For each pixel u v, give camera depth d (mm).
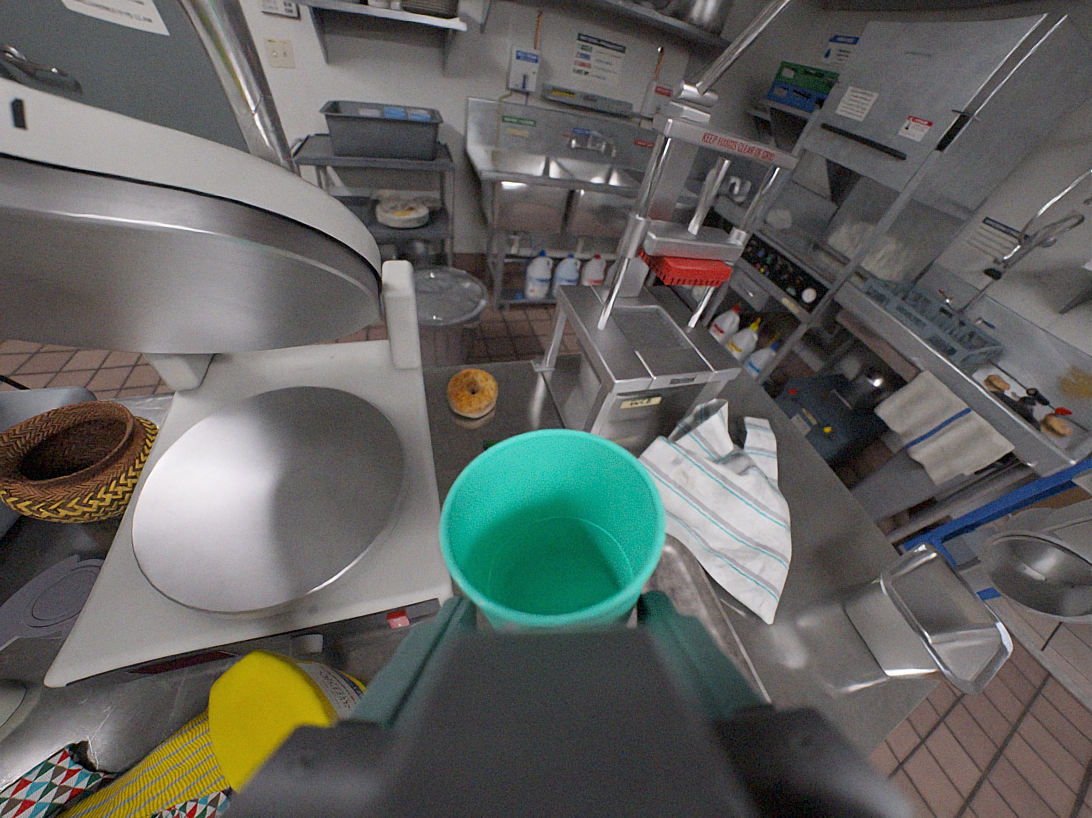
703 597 458
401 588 326
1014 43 902
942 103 1056
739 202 2242
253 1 1223
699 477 554
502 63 1698
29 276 140
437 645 98
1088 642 1479
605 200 1913
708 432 567
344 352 513
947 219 1514
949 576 455
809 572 522
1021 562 422
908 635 397
